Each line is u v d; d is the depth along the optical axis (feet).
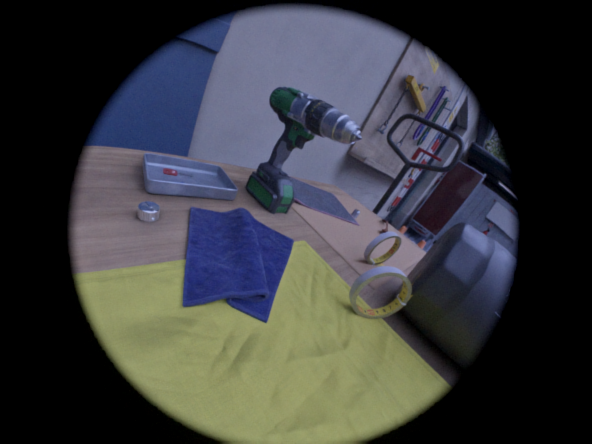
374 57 2.652
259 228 1.067
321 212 1.750
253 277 0.676
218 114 1.943
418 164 2.766
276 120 2.423
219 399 0.403
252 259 0.744
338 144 3.511
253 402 0.428
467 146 13.072
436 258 0.775
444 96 4.941
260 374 0.493
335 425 0.447
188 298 0.562
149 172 1.026
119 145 1.427
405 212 12.647
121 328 0.419
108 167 0.905
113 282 0.498
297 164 3.181
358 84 2.844
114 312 0.438
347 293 0.958
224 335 0.539
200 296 0.576
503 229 13.187
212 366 0.458
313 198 1.949
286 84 2.176
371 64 2.716
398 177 2.967
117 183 0.844
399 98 3.479
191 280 0.618
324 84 2.487
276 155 1.308
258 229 1.054
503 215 13.128
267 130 2.438
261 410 0.420
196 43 1.274
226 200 1.185
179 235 0.779
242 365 0.493
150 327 0.460
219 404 0.394
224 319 0.580
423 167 2.725
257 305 0.660
